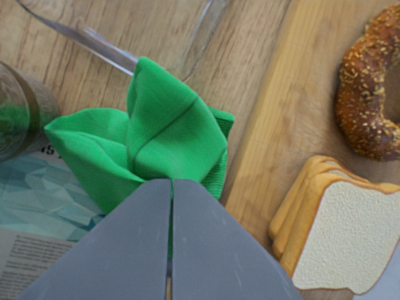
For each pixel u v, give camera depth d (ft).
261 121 0.459
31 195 0.408
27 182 0.401
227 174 0.529
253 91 0.499
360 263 0.473
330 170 0.439
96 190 0.385
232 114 0.497
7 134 0.253
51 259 0.446
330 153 0.538
